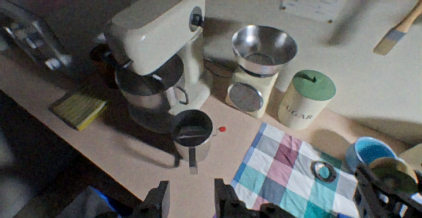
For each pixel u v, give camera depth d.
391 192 0.212
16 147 1.126
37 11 0.593
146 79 0.688
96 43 0.758
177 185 0.557
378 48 0.472
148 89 0.689
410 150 0.577
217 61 0.865
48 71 0.820
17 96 0.739
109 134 0.650
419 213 0.184
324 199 0.540
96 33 0.740
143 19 0.434
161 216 0.113
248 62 0.493
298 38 0.599
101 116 0.691
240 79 0.608
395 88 0.549
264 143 0.637
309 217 0.514
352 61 0.561
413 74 0.503
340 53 0.563
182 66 0.607
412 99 0.545
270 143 0.638
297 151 0.623
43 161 1.312
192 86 0.733
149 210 0.103
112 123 0.675
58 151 1.379
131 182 0.560
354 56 0.548
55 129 0.658
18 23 0.643
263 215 0.100
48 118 0.683
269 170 0.585
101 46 0.652
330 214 0.518
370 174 0.243
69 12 0.631
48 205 1.323
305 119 0.612
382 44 0.460
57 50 0.650
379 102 0.601
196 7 0.522
